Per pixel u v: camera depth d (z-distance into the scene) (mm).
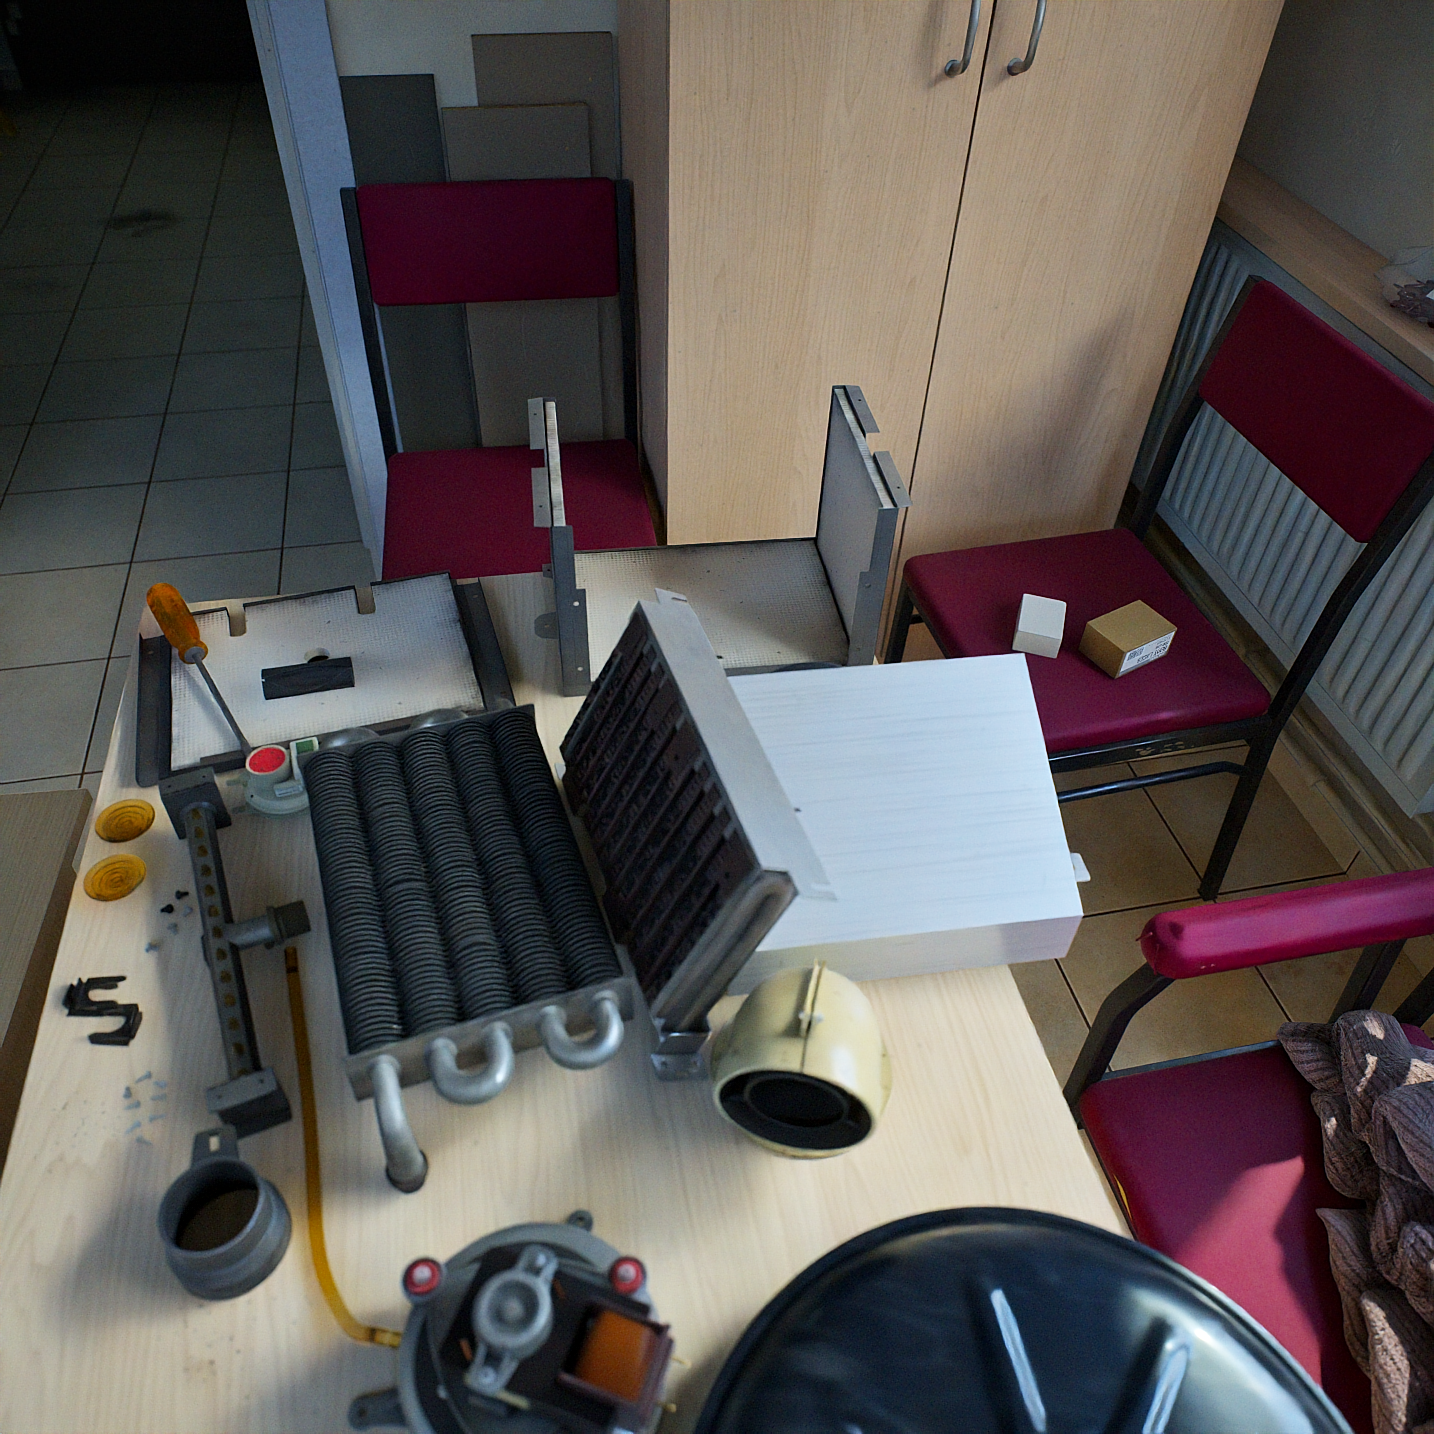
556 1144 792
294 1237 743
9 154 4000
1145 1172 1093
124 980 871
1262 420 1555
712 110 1445
